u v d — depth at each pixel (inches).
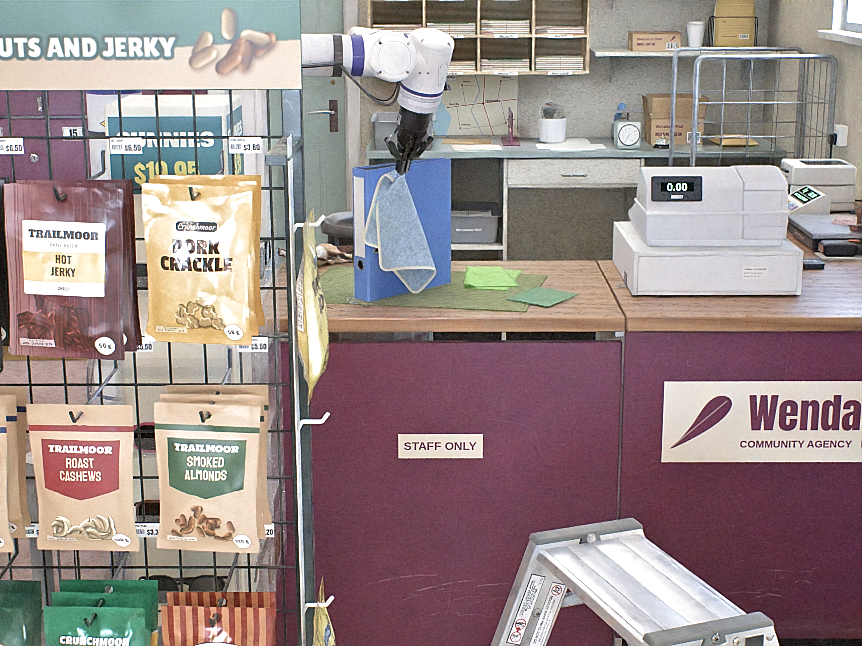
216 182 63.60
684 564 133.09
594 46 259.49
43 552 74.81
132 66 67.77
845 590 133.61
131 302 64.13
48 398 141.08
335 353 128.27
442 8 257.67
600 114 262.60
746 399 128.93
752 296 134.04
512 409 129.47
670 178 133.04
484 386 128.94
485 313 127.99
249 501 65.60
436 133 263.68
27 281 62.76
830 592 133.68
